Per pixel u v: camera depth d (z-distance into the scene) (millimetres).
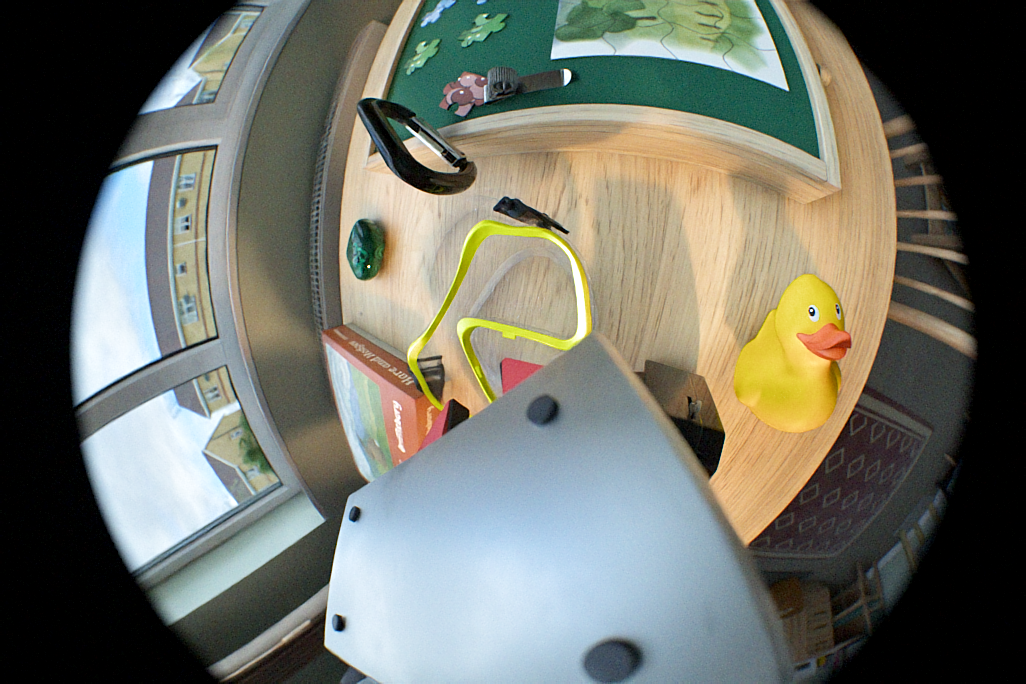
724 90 59
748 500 155
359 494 72
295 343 456
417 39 114
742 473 155
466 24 94
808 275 66
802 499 605
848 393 90
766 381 98
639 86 82
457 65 116
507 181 179
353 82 247
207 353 315
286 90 173
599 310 181
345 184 279
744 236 116
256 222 285
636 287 163
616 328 179
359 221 244
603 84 90
